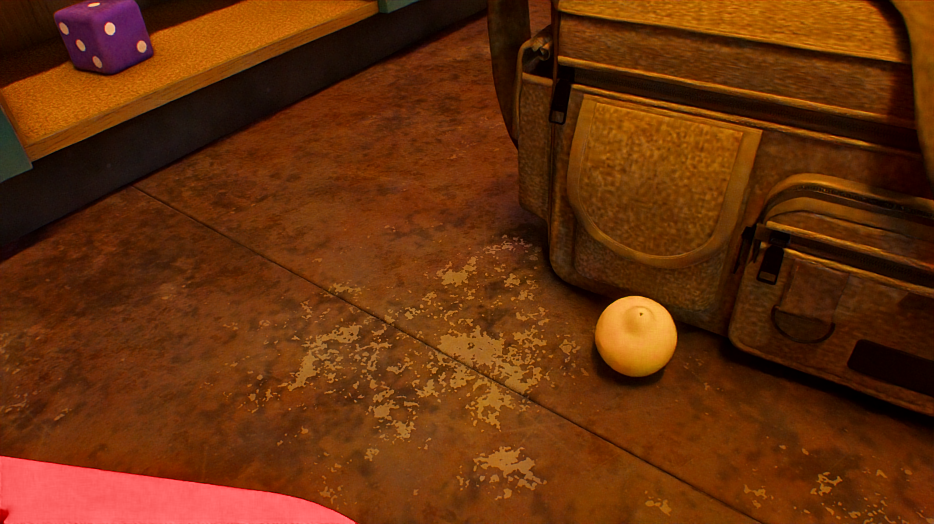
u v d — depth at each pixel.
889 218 0.391
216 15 0.913
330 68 0.965
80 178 0.728
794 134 0.411
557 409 0.488
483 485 0.441
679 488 0.432
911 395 0.442
